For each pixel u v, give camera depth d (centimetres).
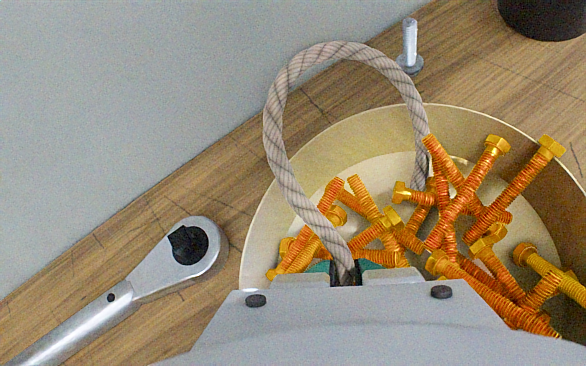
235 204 25.6
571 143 22.4
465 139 21.3
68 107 20.3
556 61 25.4
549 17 24.4
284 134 27.4
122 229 26.7
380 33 30.2
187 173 27.7
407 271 12.4
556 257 18.8
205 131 28.3
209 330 8.9
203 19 21.6
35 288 26.0
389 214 18.9
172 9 20.0
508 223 19.9
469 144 21.5
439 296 9.8
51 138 21.0
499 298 15.7
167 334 22.3
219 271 23.1
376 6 29.0
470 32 28.3
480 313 8.7
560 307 17.7
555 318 17.5
